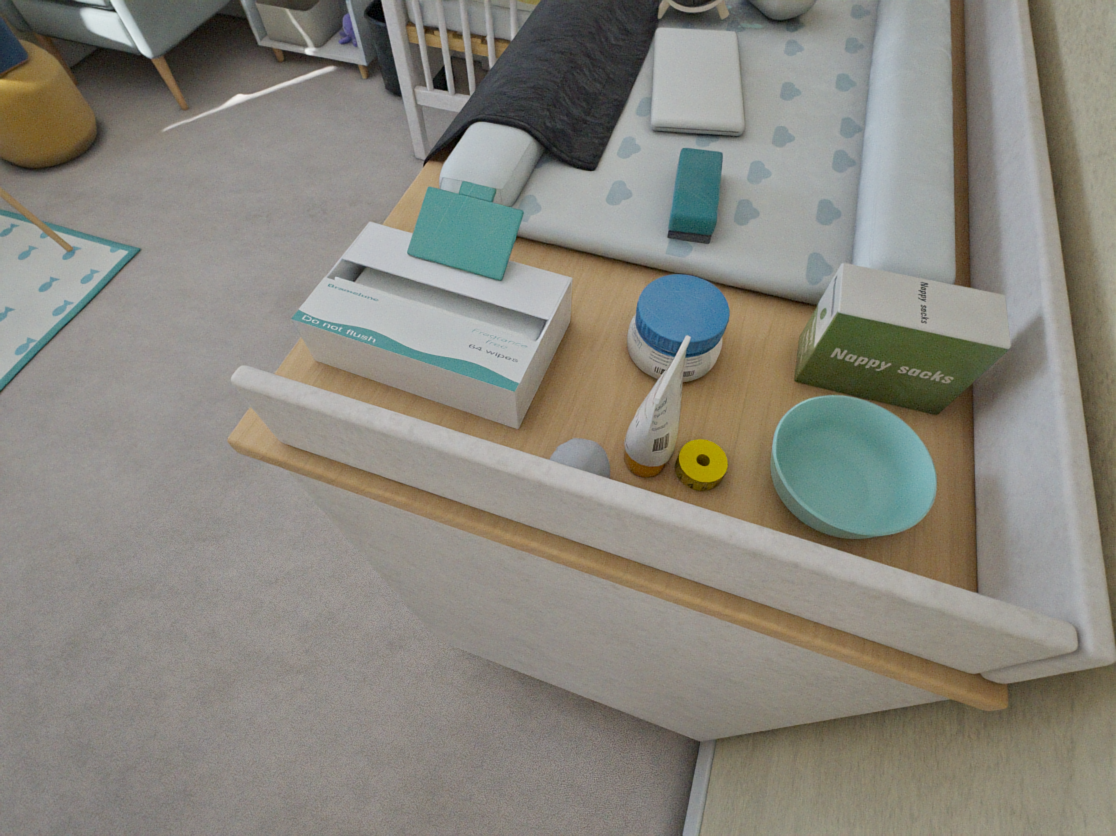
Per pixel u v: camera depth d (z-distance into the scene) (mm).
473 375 411
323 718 1157
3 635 1247
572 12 652
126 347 1647
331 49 2288
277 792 1094
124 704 1175
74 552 1340
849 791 543
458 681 1189
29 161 2011
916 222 479
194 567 1318
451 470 367
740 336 492
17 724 1159
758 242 513
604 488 329
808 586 326
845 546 397
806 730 679
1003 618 290
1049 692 350
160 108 2250
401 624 1248
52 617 1265
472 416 455
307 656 1217
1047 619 290
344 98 2269
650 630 526
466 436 348
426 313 441
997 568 365
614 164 571
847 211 532
